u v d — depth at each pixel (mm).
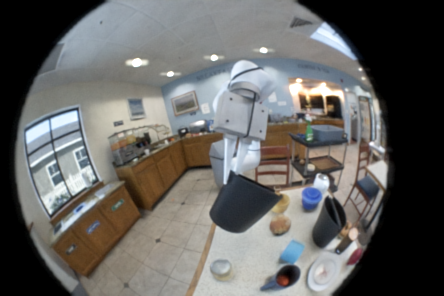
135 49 1011
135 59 1280
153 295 482
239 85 210
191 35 1067
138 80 2155
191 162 3162
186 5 376
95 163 1417
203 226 1356
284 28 560
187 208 1770
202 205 1766
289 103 2250
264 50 1568
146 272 754
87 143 1274
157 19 532
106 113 1600
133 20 387
